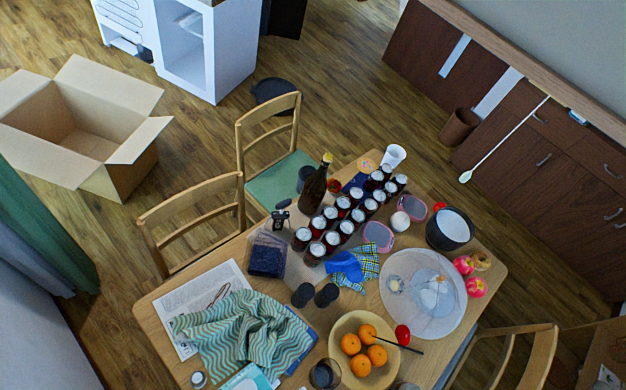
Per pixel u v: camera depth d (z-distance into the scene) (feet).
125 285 5.330
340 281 3.769
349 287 3.777
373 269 3.976
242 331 3.144
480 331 4.843
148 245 3.663
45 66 7.392
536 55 0.967
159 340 3.056
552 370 6.076
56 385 3.026
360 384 3.229
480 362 6.073
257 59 9.393
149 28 7.032
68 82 5.740
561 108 6.395
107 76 5.884
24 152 4.830
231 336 3.181
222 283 3.461
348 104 9.278
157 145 6.962
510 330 4.395
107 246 5.594
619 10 0.803
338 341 3.424
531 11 0.926
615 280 7.157
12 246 3.544
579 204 6.944
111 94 5.792
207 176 6.842
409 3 9.402
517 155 7.377
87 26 8.435
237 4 6.668
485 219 8.114
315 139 8.201
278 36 10.077
